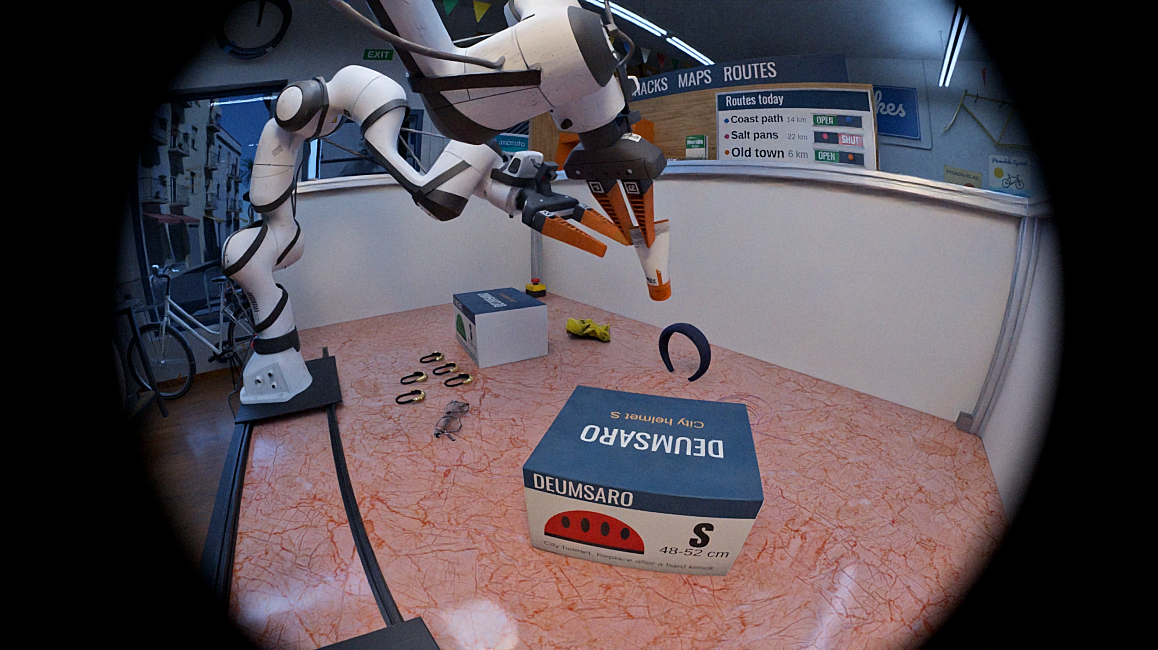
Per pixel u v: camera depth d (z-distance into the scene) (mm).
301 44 1702
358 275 1214
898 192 585
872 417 615
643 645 238
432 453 552
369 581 258
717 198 1006
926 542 258
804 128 1076
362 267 1220
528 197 609
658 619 272
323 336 1037
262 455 418
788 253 867
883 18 1667
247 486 334
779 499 442
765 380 850
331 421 558
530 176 657
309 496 374
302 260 1036
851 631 189
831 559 301
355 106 485
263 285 521
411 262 1361
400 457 525
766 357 964
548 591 313
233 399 1615
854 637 181
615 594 311
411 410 677
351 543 320
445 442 588
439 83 237
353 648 166
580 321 1224
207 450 1065
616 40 3669
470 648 221
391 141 542
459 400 739
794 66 1030
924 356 584
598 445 387
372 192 1177
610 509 329
